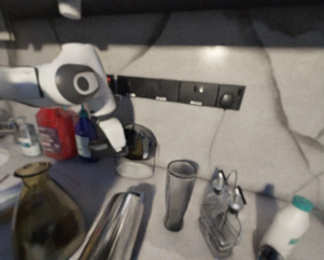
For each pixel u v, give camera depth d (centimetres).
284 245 32.0
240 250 37.2
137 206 35.6
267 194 57.2
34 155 69.2
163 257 34.3
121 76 59.7
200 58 48.9
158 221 43.0
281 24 39.7
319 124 44.3
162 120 61.3
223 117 50.6
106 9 49.2
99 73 36.7
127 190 50.9
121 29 54.2
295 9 37.9
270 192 56.5
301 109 44.5
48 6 50.9
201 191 56.7
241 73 46.5
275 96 45.6
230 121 52.5
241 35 43.3
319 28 37.6
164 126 62.0
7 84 27.9
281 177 53.3
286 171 52.0
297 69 41.7
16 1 49.3
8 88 28.1
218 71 48.4
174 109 57.9
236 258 35.4
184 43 48.9
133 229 31.5
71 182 55.2
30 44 70.9
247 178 57.7
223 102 48.1
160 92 56.5
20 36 71.2
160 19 48.8
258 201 54.2
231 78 47.9
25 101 31.3
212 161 60.2
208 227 37.2
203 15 44.6
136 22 51.6
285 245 31.9
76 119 77.9
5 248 33.3
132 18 51.6
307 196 52.5
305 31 38.6
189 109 55.9
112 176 60.6
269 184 55.6
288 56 41.4
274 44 41.5
